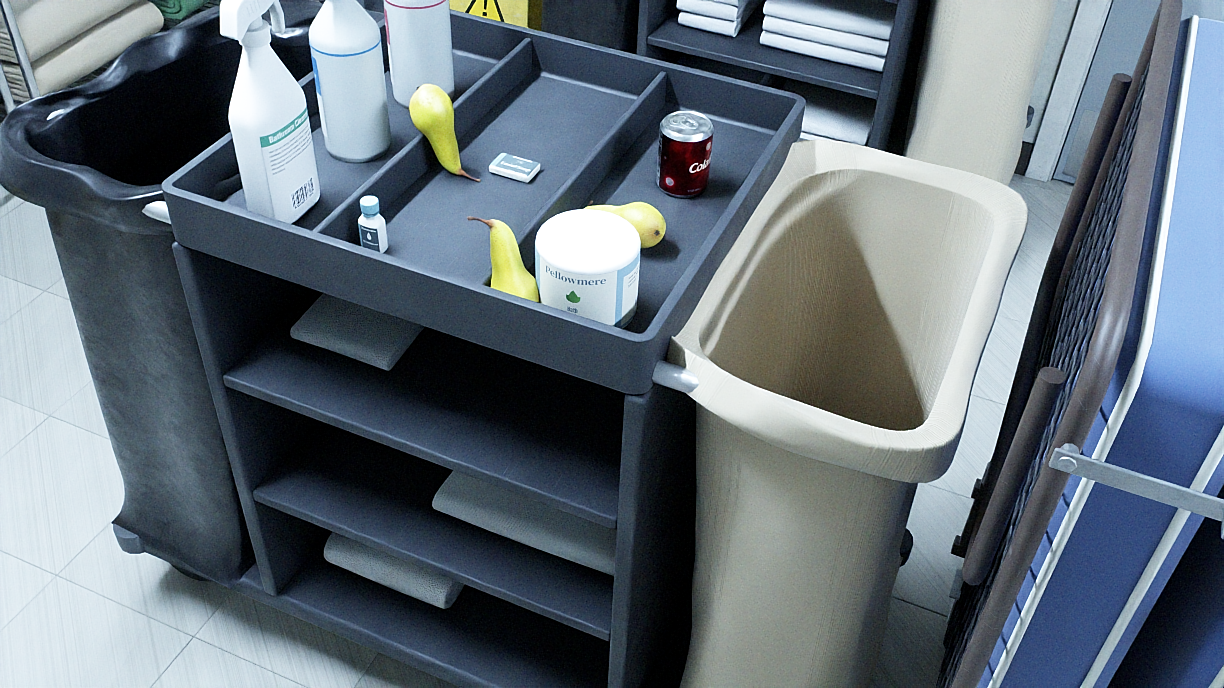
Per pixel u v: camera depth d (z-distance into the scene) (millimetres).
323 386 1525
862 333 1711
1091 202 1535
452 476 1676
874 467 1168
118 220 1425
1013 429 1324
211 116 1805
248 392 1530
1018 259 2939
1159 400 883
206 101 1783
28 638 2007
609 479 1424
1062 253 1520
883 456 1150
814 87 2959
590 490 1409
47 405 2424
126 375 1700
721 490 1360
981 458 2416
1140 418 899
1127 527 969
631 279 1239
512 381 1546
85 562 2131
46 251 2808
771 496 1302
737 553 1389
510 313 1227
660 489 1428
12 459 2309
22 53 2769
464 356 1579
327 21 1392
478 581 1585
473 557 1614
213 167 1413
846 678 1498
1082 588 1031
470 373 1555
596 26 2870
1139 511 954
